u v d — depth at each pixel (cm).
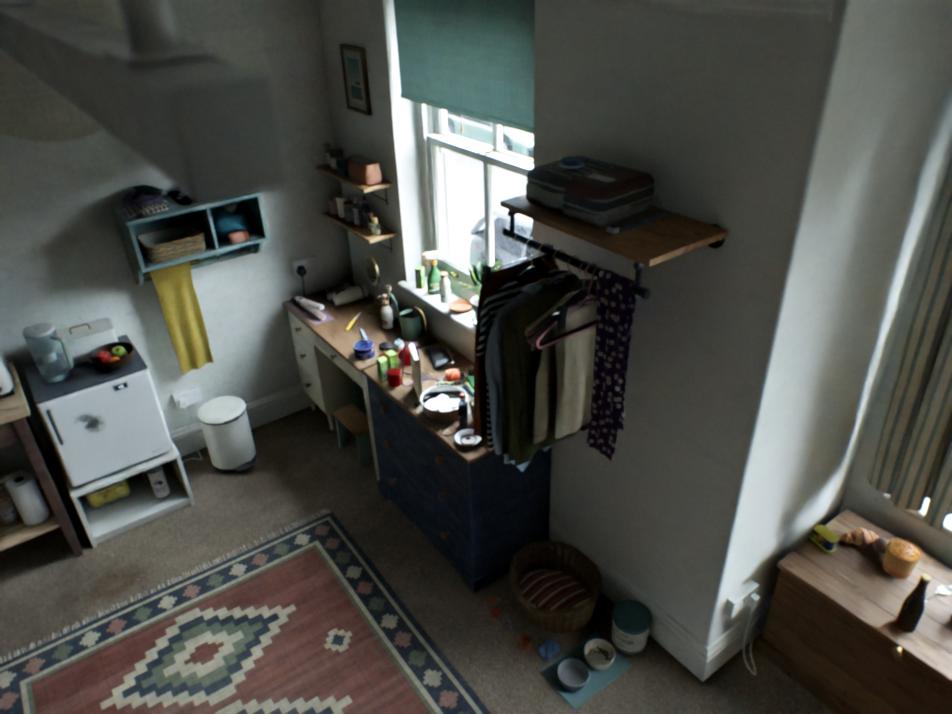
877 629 234.0
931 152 208.9
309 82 364.0
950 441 243.3
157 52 46.1
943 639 229.9
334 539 345.4
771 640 278.0
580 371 229.6
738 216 195.0
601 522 298.6
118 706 273.7
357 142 365.1
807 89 168.1
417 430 308.6
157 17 45.3
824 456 259.0
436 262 350.2
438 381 319.1
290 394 432.6
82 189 323.0
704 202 202.6
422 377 327.5
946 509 238.8
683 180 206.0
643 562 283.7
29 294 327.7
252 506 368.4
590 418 225.4
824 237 191.5
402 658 287.5
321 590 318.8
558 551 318.4
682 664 281.3
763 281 195.3
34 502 326.8
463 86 283.1
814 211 182.7
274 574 327.8
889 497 270.2
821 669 261.7
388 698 272.7
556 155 246.4
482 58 267.8
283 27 345.7
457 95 288.3
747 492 231.0
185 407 390.4
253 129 41.0
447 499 306.9
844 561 259.0
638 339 243.5
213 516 363.0
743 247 197.0
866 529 266.4
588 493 299.3
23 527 330.6
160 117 41.2
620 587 299.8
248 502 371.1
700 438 235.0
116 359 321.5
